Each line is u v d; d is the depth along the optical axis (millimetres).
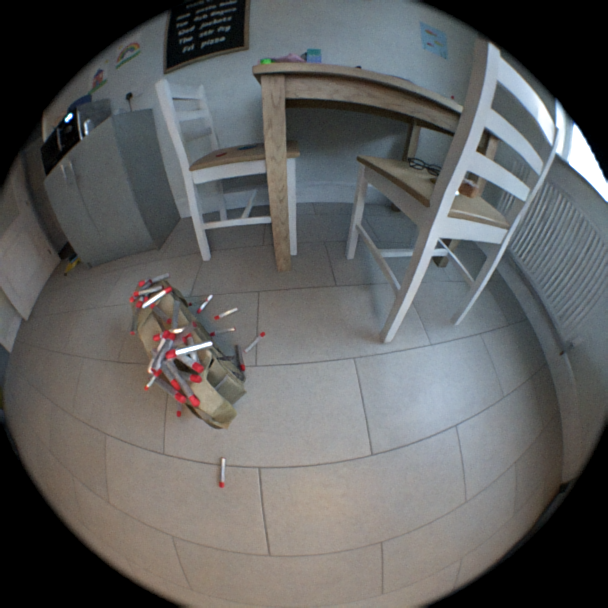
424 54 316
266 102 332
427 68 411
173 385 279
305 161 1035
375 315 699
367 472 391
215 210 1211
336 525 295
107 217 679
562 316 384
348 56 459
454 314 655
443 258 829
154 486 308
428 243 358
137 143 550
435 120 355
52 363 454
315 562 208
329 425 479
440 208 294
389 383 547
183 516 267
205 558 173
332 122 834
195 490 334
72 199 478
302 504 340
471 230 349
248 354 607
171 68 336
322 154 1003
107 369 520
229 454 418
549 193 323
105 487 226
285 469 403
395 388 536
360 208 680
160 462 366
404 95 308
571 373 285
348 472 395
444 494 302
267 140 424
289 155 533
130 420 426
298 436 461
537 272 554
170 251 953
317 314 701
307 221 1090
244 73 526
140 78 294
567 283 341
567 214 247
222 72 488
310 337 647
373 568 168
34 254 633
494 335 627
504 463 294
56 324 612
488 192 837
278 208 606
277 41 364
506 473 262
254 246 943
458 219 323
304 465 411
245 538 256
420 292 771
